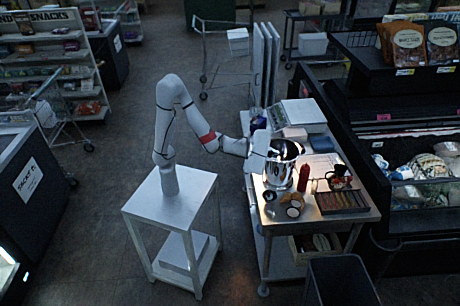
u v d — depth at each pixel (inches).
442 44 67.69
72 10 124.35
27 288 82.22
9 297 75.19
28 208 84.03
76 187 114.81
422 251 69.85
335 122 84.03
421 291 78.77
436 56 67.61
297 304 77.42
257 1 312.98
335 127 84.26
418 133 88.34
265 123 81.01
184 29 270.28
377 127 81.23
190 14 252.89
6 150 78.90
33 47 133.10
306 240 77.88
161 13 318.77
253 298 79.07
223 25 260.30
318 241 78.11
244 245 91.82
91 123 148.26
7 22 125.82
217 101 163.45
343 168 61.64
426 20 73.17
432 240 66.39
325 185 64.96
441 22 71.09
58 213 99.37
